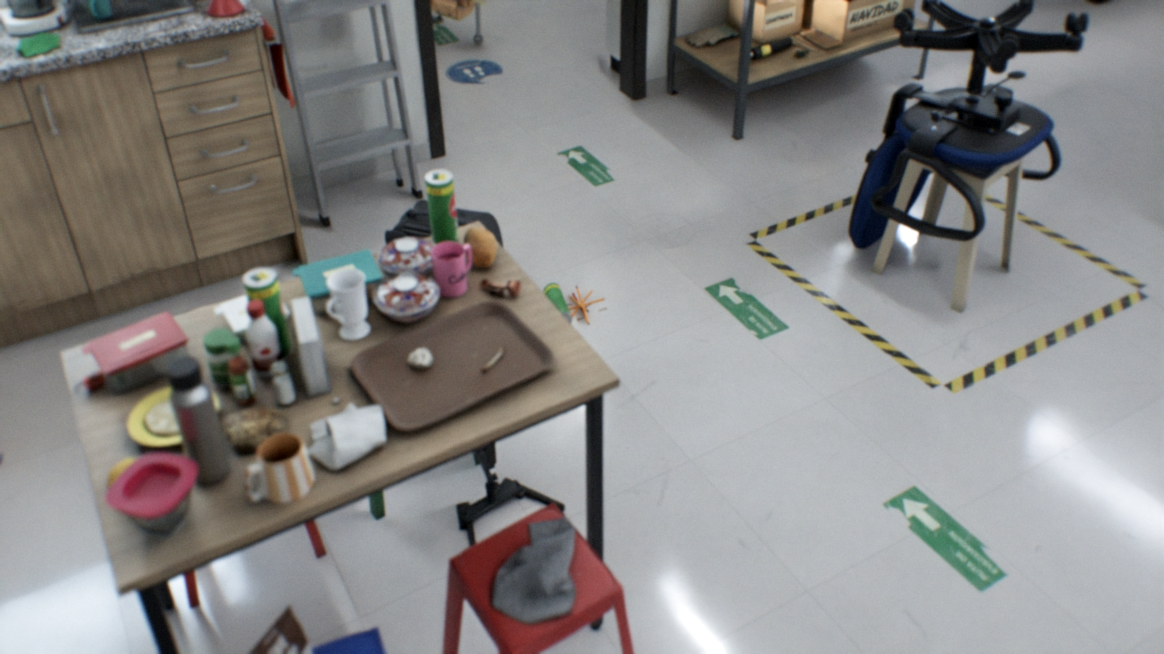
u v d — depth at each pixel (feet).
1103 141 14.575
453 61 17.332
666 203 13.552
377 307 7.555
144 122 10.723
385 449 6.372
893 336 11.213
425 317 7.446
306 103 13.343
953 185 10.574
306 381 6.884
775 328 11.367
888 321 11.426
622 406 10.396
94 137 10.546
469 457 9.866
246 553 9.014
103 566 8.946
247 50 10.902
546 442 10.005
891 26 15.791
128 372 6.939
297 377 6.942
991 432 10.010
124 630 8.420
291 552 9.007
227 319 7.223
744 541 8.984
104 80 10.336
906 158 10.995
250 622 8.446
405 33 13.577
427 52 13.813
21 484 9.740
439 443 6.402
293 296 7.686
